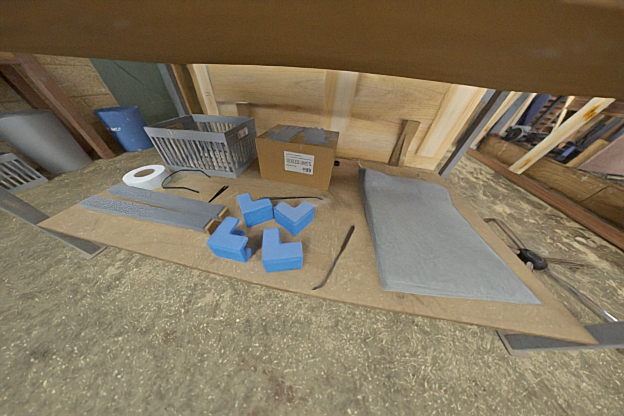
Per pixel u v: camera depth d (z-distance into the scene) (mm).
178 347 413
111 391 338
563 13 65
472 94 829
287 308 514
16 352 367
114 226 465
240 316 485
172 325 450
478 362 420
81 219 476
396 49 178
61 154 997
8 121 791
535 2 61
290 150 603
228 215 531
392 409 350
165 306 486
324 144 588
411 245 460
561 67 150
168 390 350
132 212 466
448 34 111
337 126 1099
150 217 457
